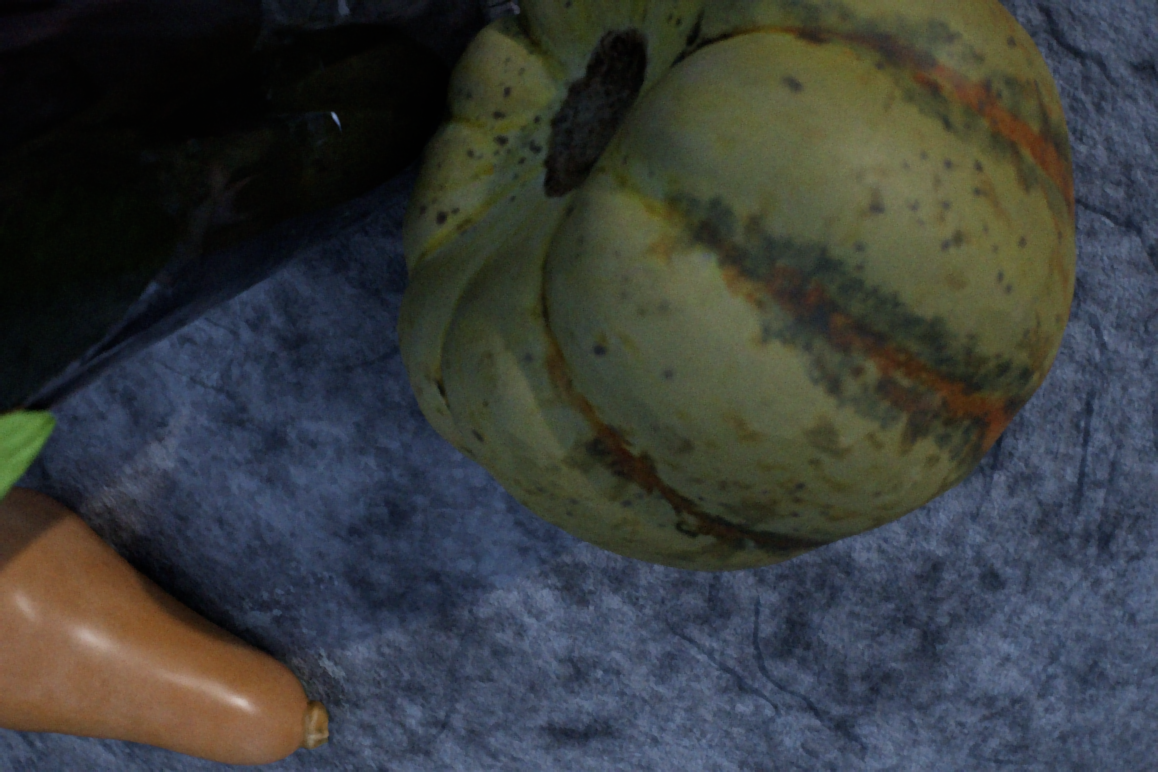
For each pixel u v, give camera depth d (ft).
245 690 0.739
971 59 0.283
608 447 0.330
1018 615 0.631
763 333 0.278
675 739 0.744
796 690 0.698
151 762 0.958
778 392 0.284
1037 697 0.653
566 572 0.701
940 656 0.658
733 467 0.305
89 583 0.711
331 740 0.847
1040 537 0.605
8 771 1.106
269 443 0.723
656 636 0.707
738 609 0.681
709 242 0.278
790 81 0.264
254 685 0.745
